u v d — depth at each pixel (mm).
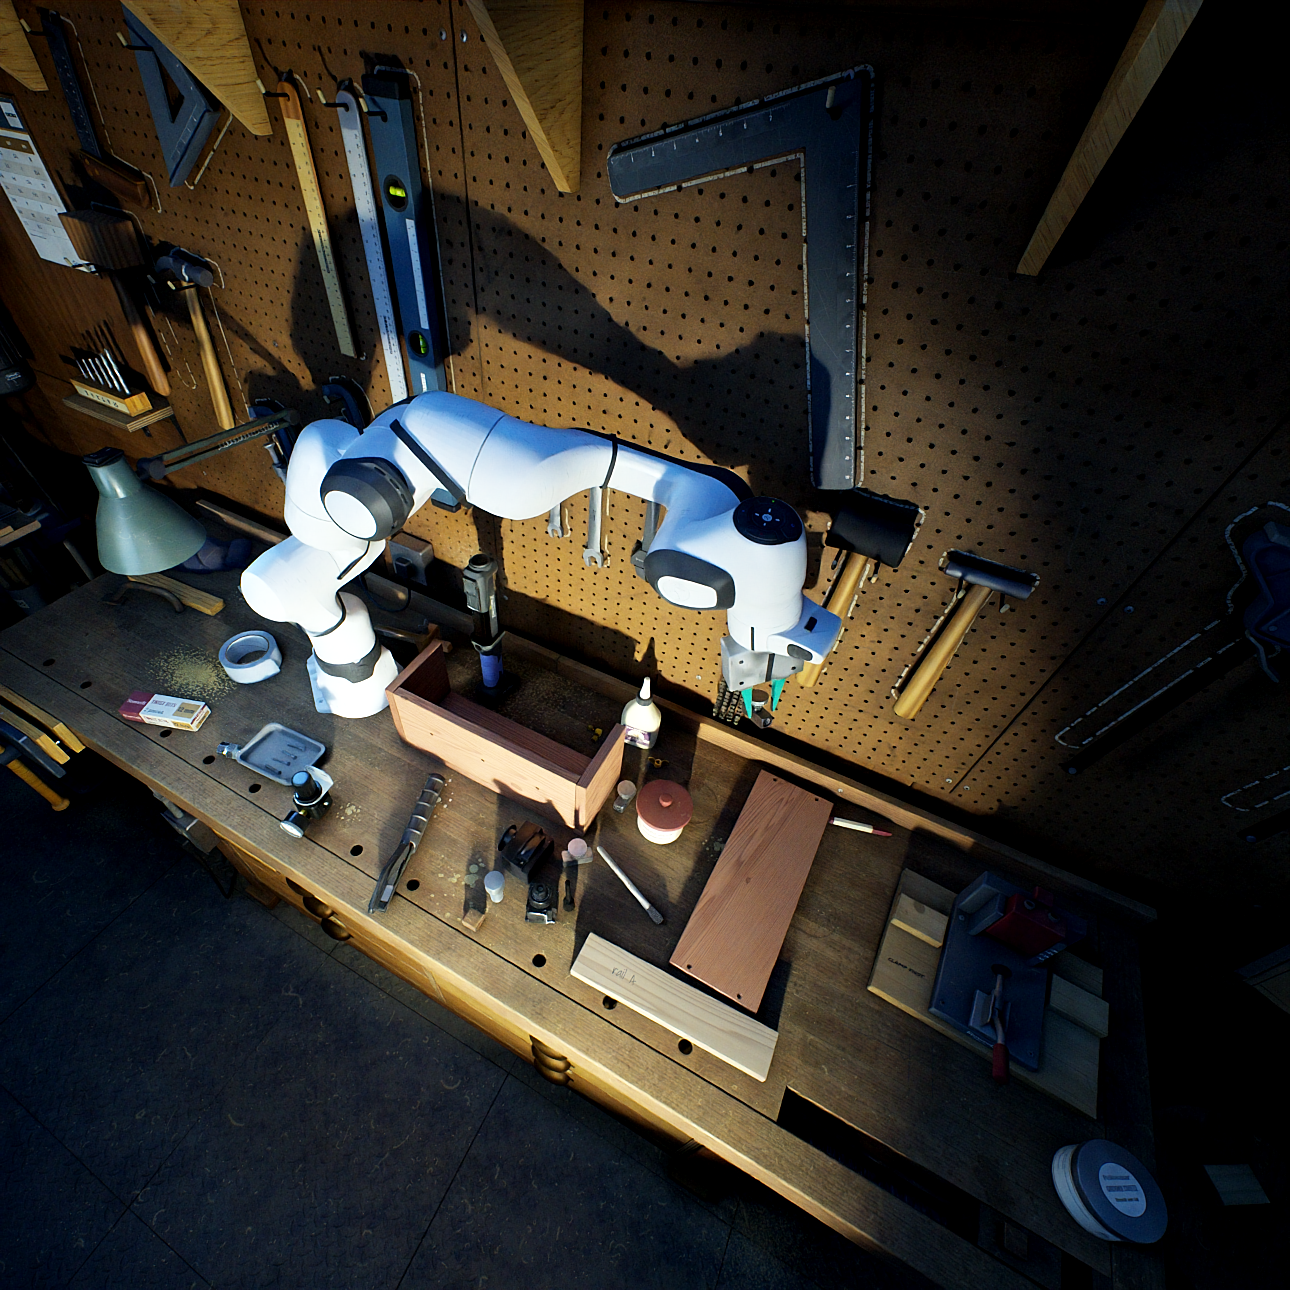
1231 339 568
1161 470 651
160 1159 1436
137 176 1053
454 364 990
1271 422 591
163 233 1108
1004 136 553
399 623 1418
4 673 1264
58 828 1960
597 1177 1453
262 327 1141
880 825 1132
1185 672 768
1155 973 1155
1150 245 554
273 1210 1387
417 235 841
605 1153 1484
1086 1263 749
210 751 1164
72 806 2013
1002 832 1109
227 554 1522
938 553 818
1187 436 624
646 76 643
